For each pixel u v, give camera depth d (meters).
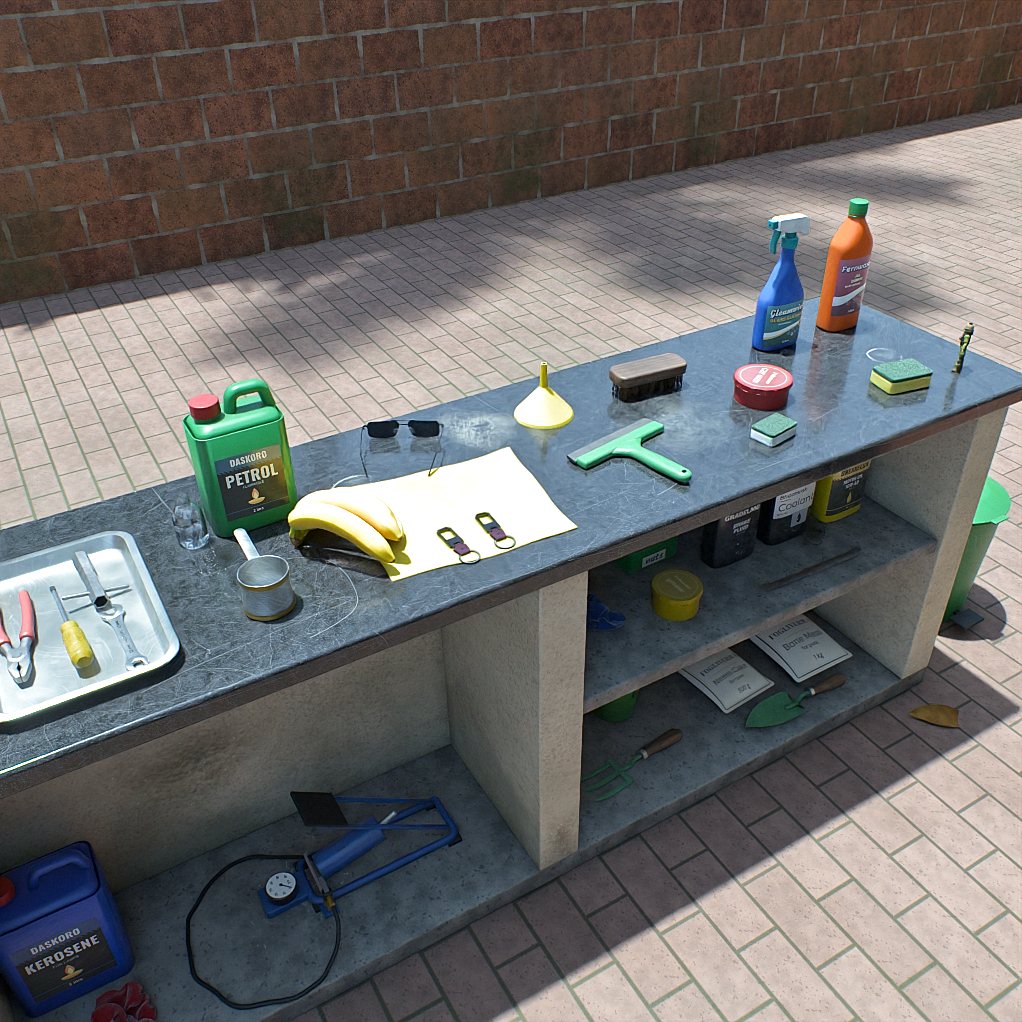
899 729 2.214
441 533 1.474
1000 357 3.765
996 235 4.896
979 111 7.025
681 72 5.572
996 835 1.977
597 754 2.104
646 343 3.922
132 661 1.242
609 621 1.842
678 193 5.559
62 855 1.582
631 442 1.659
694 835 1.989
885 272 4.510
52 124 4.107
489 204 5.359
